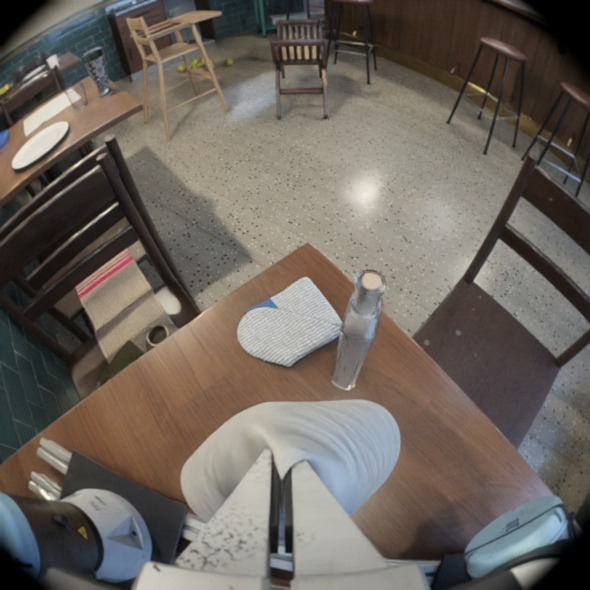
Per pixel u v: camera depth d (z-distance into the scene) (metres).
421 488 0.353
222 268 1.469
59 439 0.402
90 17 2.123
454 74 2.101
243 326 0.478
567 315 1.226
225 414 0.422
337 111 2.093
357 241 1.498
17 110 2.314
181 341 0.478
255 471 0.084
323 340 0.453
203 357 0.464
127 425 0.416
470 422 0.388
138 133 2.165
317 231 1.540
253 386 0.440
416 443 0.384
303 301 0.487
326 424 0.162
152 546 0.300
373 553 0.051
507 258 1.409
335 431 0.160
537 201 0.549
